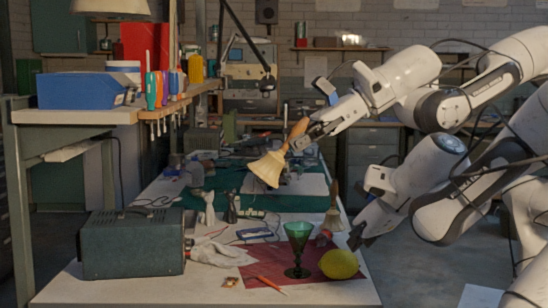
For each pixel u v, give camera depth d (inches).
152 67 67.82
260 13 182.79
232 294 47.11
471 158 201.93
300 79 196.27
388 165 177.32
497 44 46.93
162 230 49.40
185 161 105.80
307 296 46.87
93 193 179.32
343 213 71.86
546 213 48.40
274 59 183.24
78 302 45.34
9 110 42.85
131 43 67.32
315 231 64.29
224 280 50.04
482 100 42.98
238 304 45.32
